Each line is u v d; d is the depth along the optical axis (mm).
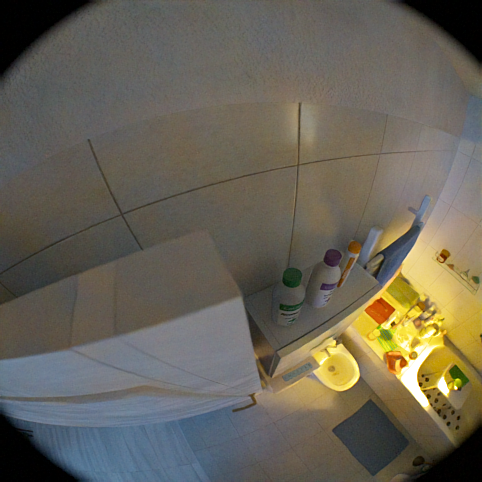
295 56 154
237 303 59
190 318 55
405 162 420
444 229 979
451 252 963
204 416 1278
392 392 1028
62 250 181
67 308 54
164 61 116
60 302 56
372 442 846
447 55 178
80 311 54
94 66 87
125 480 560
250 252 350
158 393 102
